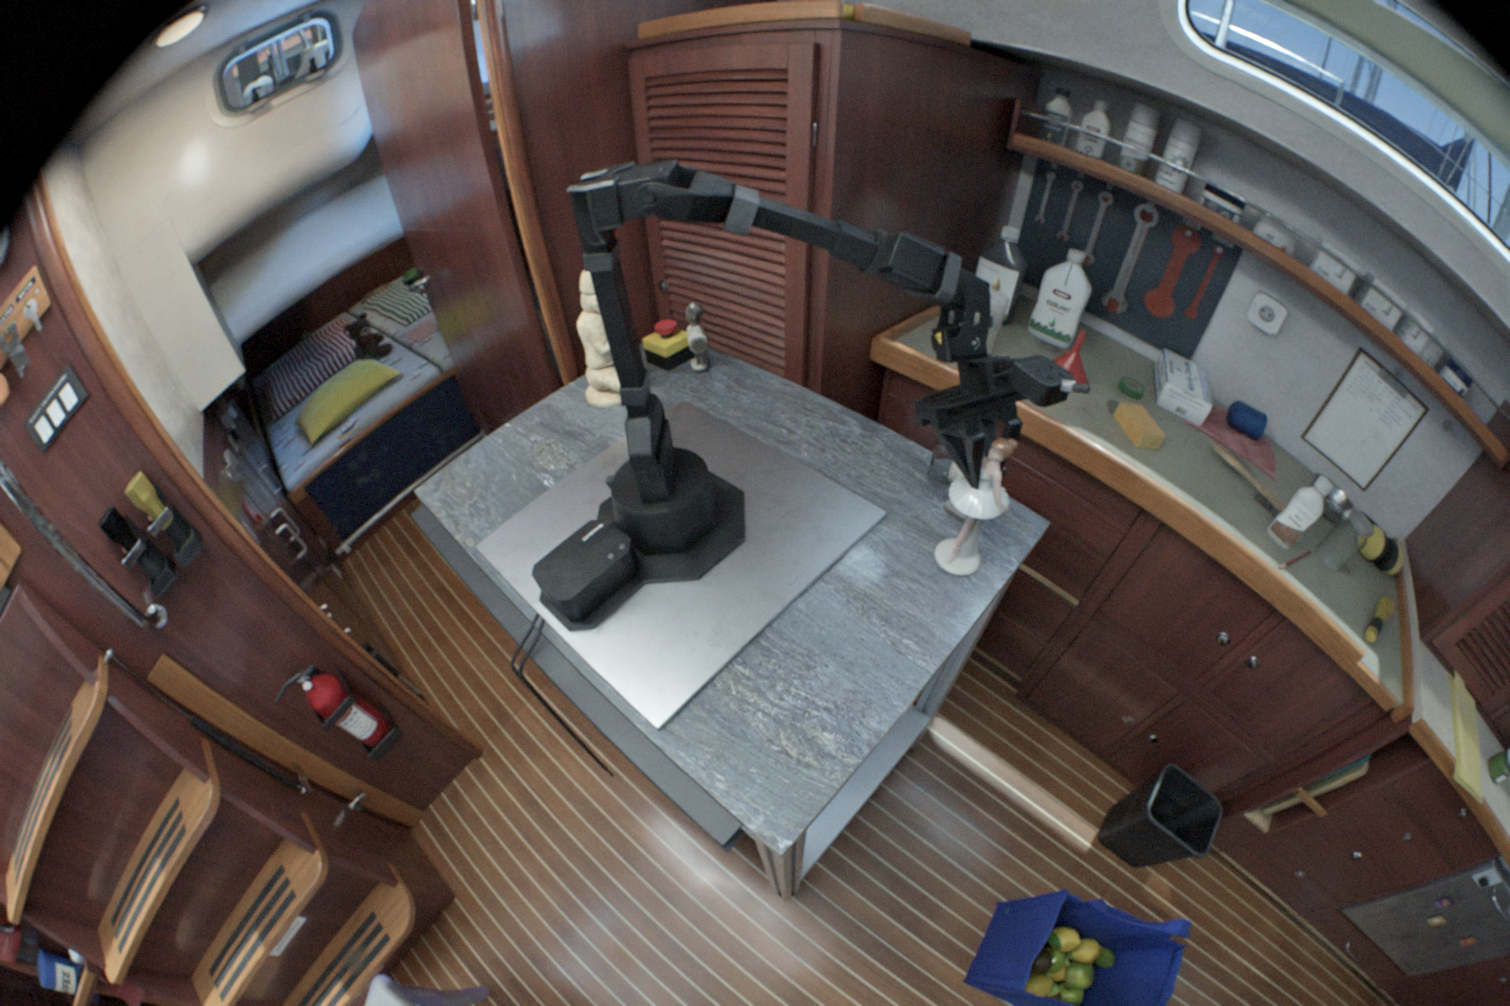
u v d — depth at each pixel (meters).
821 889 1.315
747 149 0.603
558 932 1.223
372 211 0.963
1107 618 1.132
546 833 1.344
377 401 1.577
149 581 0.425
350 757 1.013
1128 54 0.385
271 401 1.654
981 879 1.333
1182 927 0.758
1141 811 1.162
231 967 0.609
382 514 1.807
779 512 0.715
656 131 0.643
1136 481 0.822
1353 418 0.774
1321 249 0.510
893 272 0.385
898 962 1.231
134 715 0.405
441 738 1.269
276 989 0.762
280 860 0.743
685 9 0.481
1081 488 0.953
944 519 0.733
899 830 1.392
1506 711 0.519
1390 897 0.814
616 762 1.450
